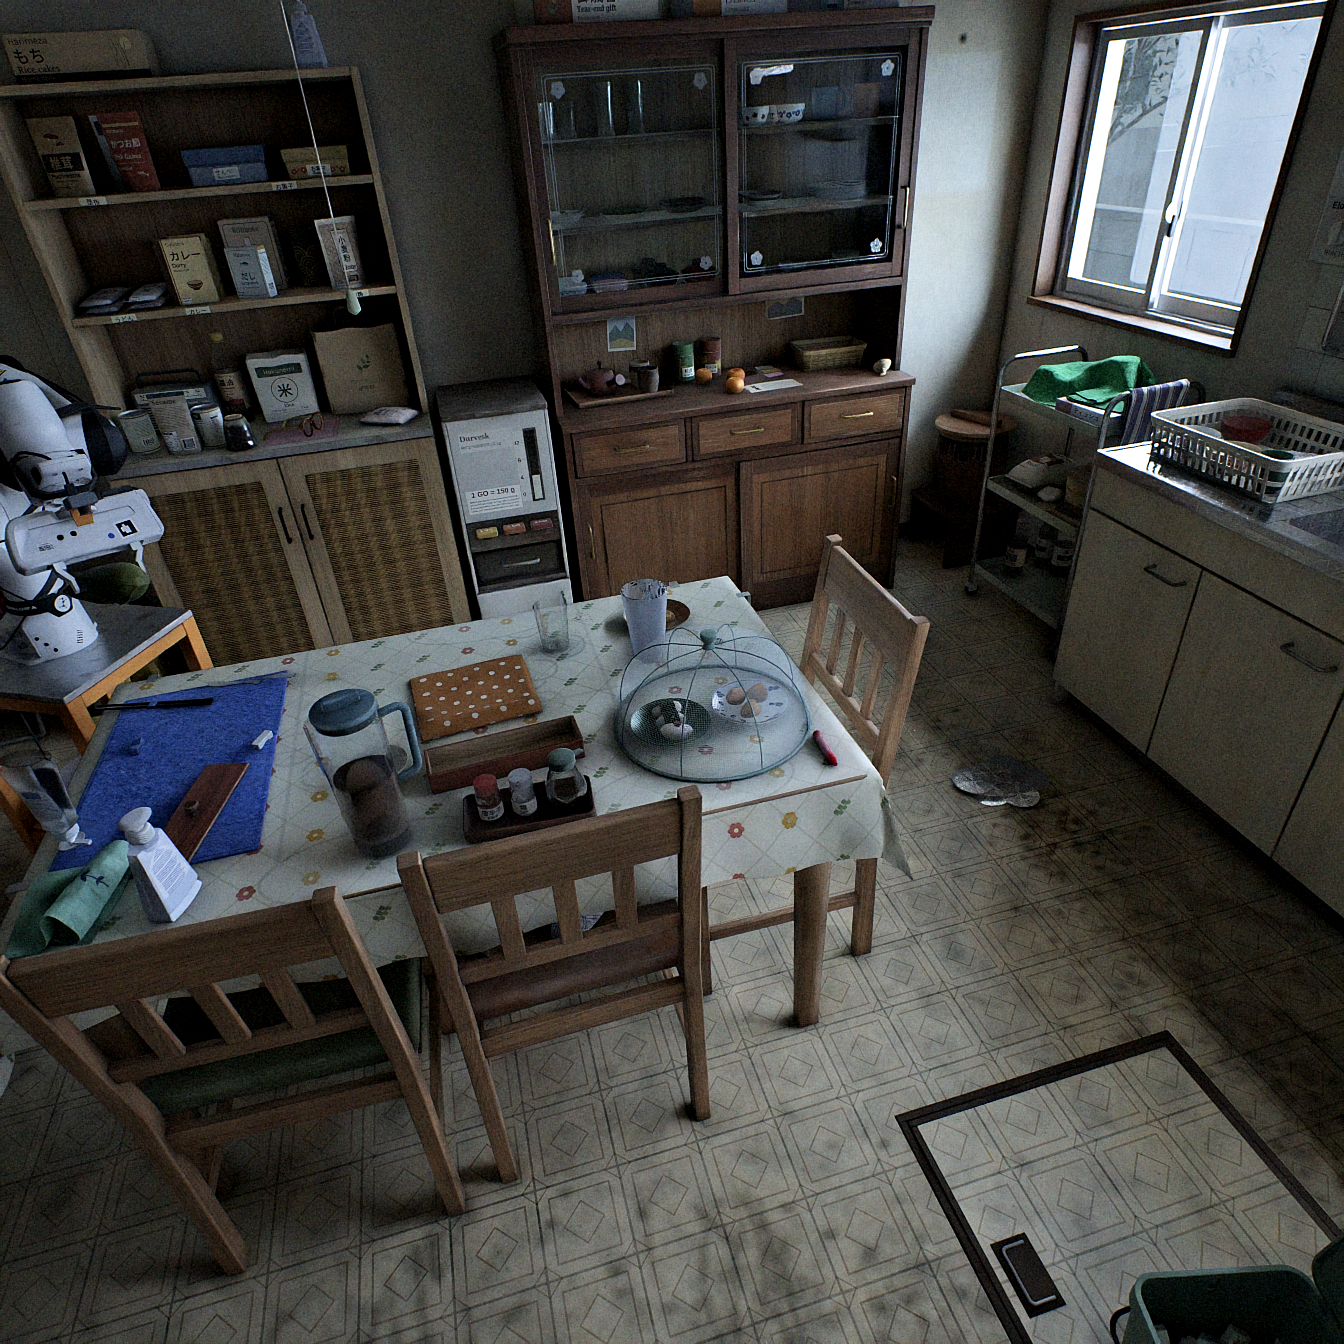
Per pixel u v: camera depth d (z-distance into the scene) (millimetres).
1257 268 2305
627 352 3041
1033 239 3120
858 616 1699
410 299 2785
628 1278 1430
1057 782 2380
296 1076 1316
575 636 1802
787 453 2975
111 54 2127
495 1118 1469
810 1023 1799
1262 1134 1563
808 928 1628
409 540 2756
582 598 3061
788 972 1913
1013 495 2895
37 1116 1733
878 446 3036
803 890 1572
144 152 2251
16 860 2364
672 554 3069
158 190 2299
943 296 3252
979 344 3391
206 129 2423
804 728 1493
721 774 1403
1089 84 2828
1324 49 2045
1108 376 2664
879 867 2157
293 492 2590
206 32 2327
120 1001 1061
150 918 1206
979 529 3132
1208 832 2190
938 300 3255
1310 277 2182
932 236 3125
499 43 2349
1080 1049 1721
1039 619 3107
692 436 2826
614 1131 1638
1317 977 1825
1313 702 1802
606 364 3043
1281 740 1894
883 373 2943
